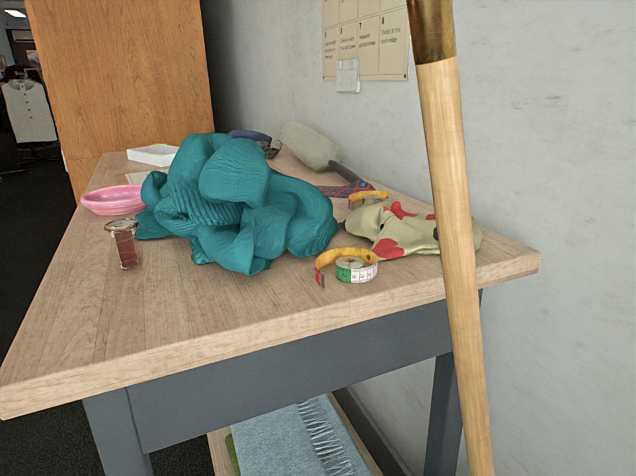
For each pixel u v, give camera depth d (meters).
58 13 1.428
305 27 1.214
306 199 0.550
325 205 0.553
